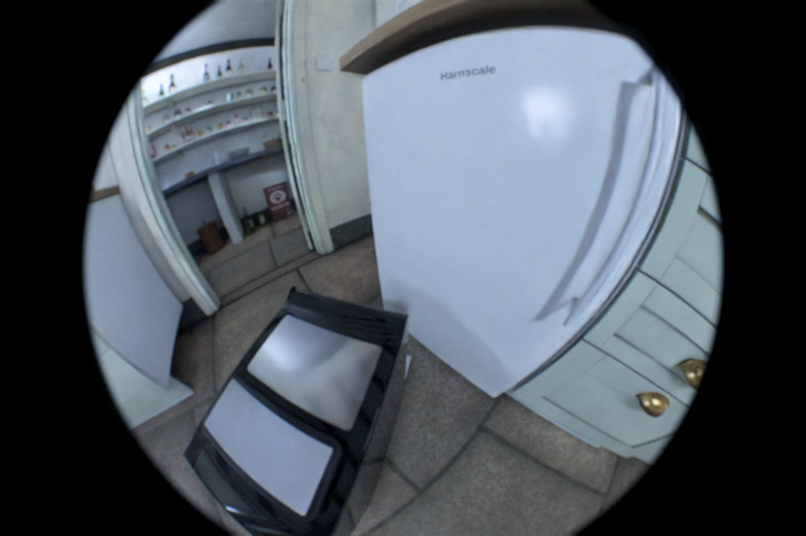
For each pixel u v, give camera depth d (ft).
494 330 1.086
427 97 0.706
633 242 0.329
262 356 0.792
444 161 0.850
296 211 6.926
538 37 0.220
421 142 0.887
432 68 0.585
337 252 4.011
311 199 3.186
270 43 2.559
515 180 0.636
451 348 1.584
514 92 0.436
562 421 0.793
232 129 3.399
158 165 2.003
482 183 0.760
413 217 1.223
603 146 0.303
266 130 4.637
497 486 0.722
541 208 0.602
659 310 0.254
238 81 2.679
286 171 6.064
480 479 0.823
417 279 1.512
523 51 0.298
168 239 1.366
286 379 0.709
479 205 0.827
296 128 2.311
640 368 0.319
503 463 0.904
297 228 5.355
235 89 2.867
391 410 0.951
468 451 1.085
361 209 4.174
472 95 0.559
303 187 3.028
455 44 0.437
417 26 0.409
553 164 0.485
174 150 2.099
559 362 0.749
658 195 0.195
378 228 1.622
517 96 0.438
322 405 0.631
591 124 0.298
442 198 0.976
